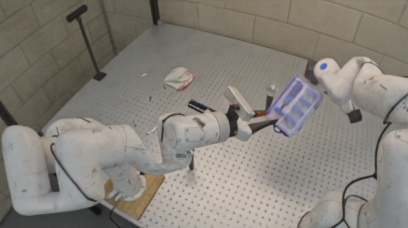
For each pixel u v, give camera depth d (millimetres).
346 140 1040
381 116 404
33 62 1572
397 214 299
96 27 2037
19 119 1592
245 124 622
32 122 1716
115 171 729
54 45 1699
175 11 1728
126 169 761
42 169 412
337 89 618
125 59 1448
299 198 878
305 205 859
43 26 1548
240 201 882
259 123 651
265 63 1395
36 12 1448
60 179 393
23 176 377
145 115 1157
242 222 830
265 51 1471
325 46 1400
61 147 393
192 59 1426
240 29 1602
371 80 440
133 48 1521
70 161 391
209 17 1642
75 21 1803
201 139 554
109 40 2247
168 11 1755
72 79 1988
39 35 1542
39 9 1461
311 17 1319
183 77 1284
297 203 866
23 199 371
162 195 901
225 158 1002
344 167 953
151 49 1505
